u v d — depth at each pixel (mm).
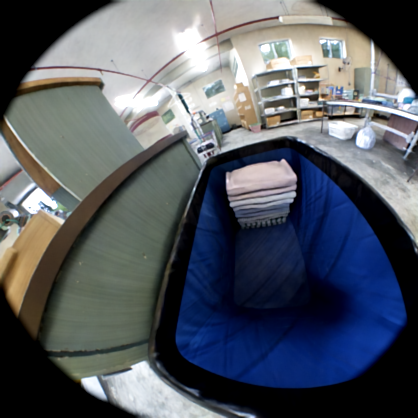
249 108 2463
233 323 210
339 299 108
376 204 62
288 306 259
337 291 127
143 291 162
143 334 101
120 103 1605
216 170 558
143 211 232
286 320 175
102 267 108
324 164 199
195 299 197
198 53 1161
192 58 1295
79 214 80
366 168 455
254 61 1212
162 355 57
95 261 101
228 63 2000
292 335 104
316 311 158
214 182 546
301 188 377
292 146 353
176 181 386
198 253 273
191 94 3331
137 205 218
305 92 1368
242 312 287
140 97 2059
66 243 55
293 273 352
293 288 306
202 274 259
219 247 412
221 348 103
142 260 193
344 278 119
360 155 563
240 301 367
